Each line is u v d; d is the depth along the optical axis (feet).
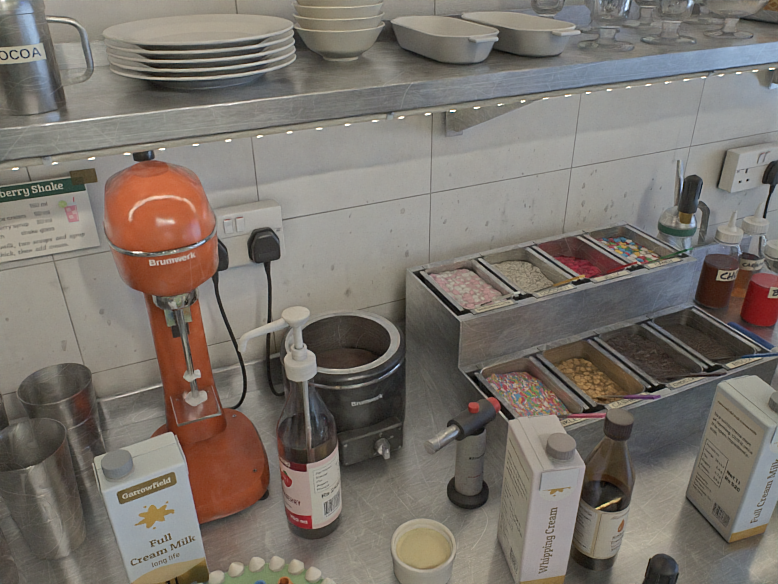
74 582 2.715
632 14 3.705
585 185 4.230
